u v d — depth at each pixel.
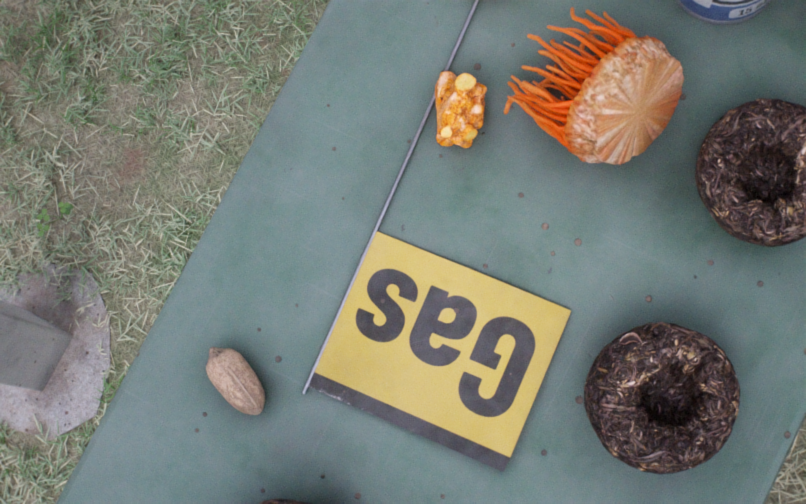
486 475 0.704
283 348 0.732
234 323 0.739
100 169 1.743
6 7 1.800
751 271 0.708
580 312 0.715
